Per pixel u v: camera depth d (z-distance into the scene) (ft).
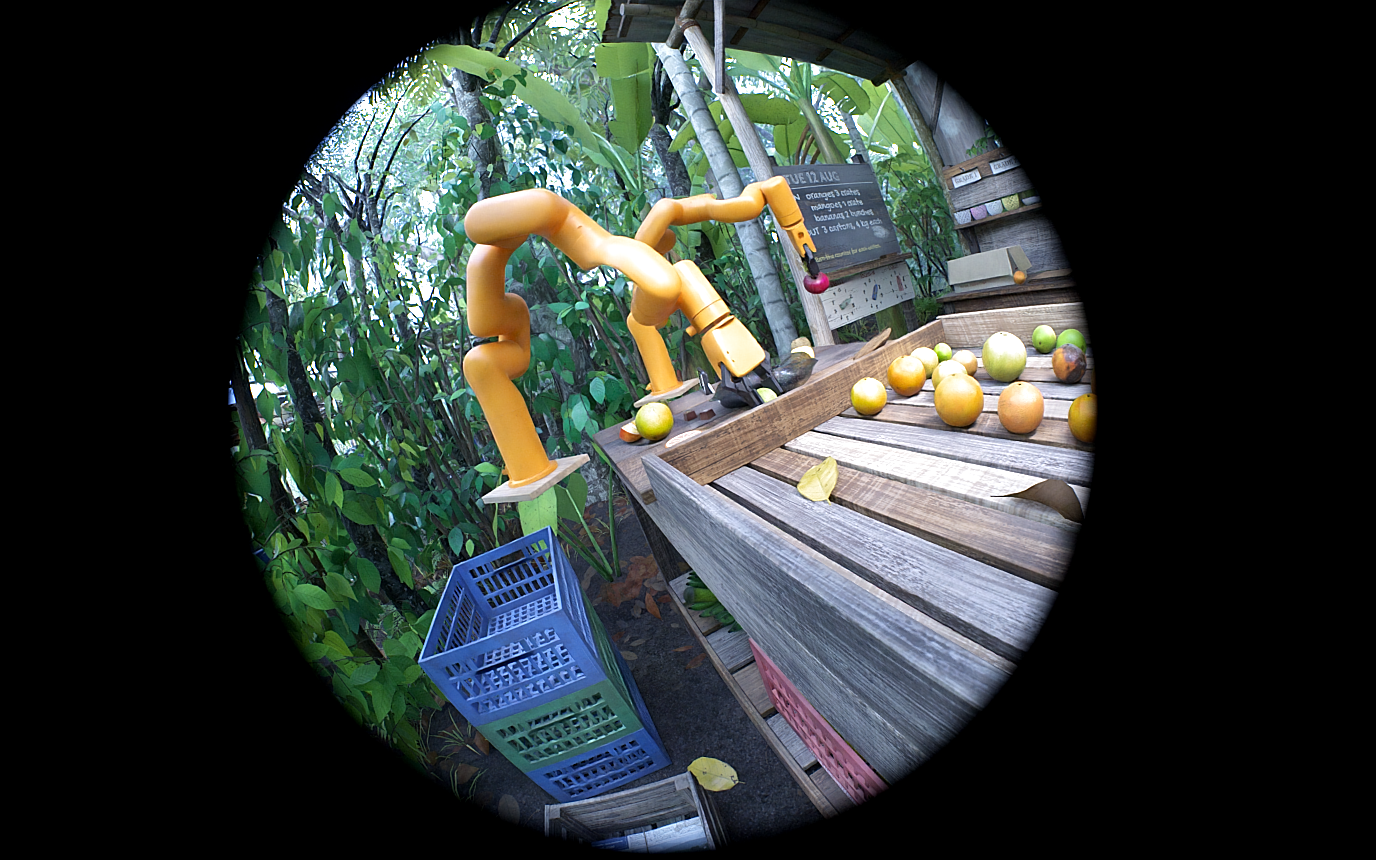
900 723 0.417
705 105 5.374
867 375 2.146
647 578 5.302
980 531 0.782
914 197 8.616
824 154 7.068
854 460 1.508
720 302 2.217
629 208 4.652
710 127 5.435
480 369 2.387
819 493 1.347
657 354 4.376
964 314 2.176
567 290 7.469
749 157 4.134
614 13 3.614
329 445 3.775
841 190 4.683
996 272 4.109
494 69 5.279
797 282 4.465
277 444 2.467
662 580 5.229
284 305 3.387
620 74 6.193
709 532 1.120
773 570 0.737
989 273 4.234
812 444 1.852
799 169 4.440
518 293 7.018
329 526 2.955
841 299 4.750
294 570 2.761
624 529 6.447
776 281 6.009
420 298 12.341
